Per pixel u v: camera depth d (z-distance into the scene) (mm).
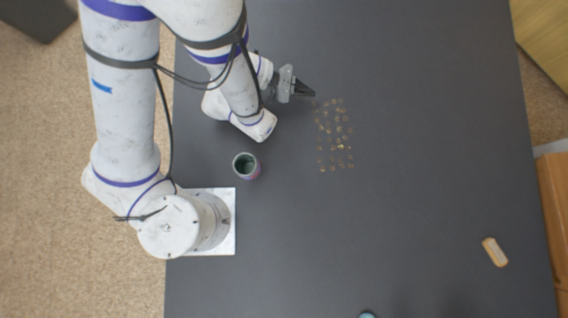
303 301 978
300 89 1012
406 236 1008
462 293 977
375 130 1069
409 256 997
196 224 734
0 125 1897
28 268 1753
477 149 1054
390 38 1126
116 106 559
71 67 1957
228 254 996
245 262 1000
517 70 1100
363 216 1020
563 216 1010
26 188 1830
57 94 1927
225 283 990
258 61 896
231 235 1005
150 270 1744
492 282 981
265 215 1024
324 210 1025
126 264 1751
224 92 649
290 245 1007
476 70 1102
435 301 974
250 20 1144
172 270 998
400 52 1116
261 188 1039
